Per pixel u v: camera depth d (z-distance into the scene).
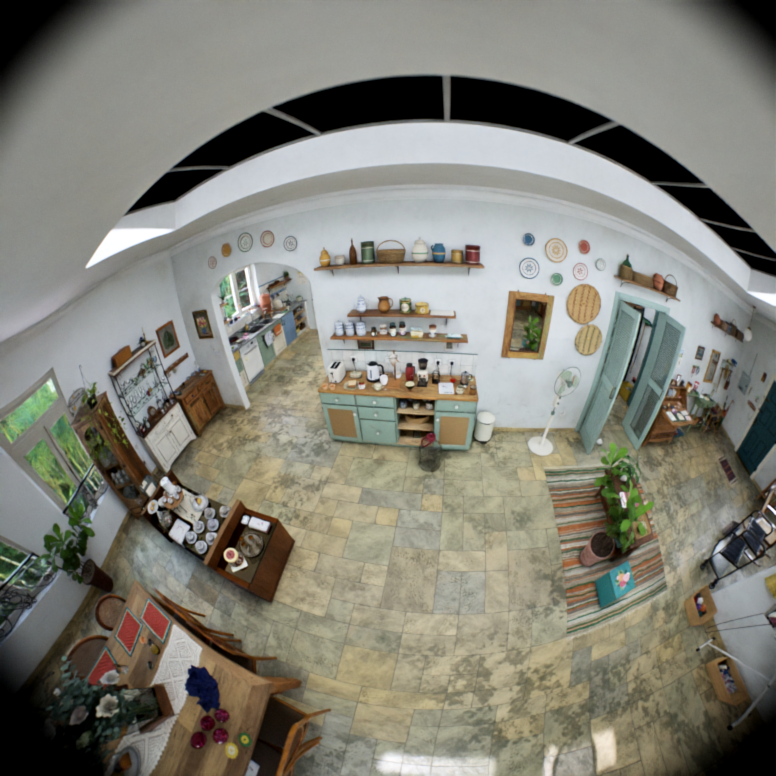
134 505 1.942
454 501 2.839
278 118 0.805
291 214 2.583
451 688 0.970
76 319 1.168
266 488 2.975
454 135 1.175
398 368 3.476
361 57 0.205
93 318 1.535
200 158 0.887
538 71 0.173
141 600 0.661
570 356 3.019
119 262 1.387
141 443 2.640
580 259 2.381
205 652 0.592
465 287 2.822
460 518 2.641
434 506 2.801
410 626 1.638
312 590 1.922
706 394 2.590
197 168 1.000
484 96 0.689
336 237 2.702
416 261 2.596
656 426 2.799
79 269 0.550
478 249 2.424
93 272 0.902
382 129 1.201
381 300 2.882
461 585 1.976
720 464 1.898
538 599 1.680
